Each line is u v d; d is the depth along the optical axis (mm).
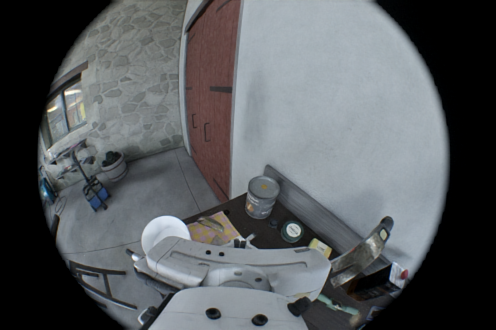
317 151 349
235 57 523
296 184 453
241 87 555
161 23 947
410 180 105
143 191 1458
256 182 444
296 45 265
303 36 229
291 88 353
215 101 906
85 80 569
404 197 119
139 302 289
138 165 1931
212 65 797
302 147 392
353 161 255
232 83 664
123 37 669
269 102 450
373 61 115
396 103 110
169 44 1340
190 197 1535
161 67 1533
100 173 1498
